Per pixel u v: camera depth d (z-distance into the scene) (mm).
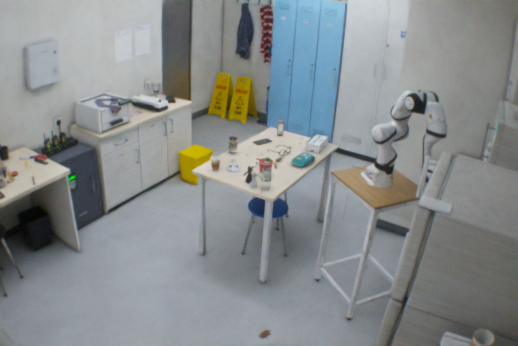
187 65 5600
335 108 5035
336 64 4799
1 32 2675
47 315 2533
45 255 3103
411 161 3400
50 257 3089
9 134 3033
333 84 4910
